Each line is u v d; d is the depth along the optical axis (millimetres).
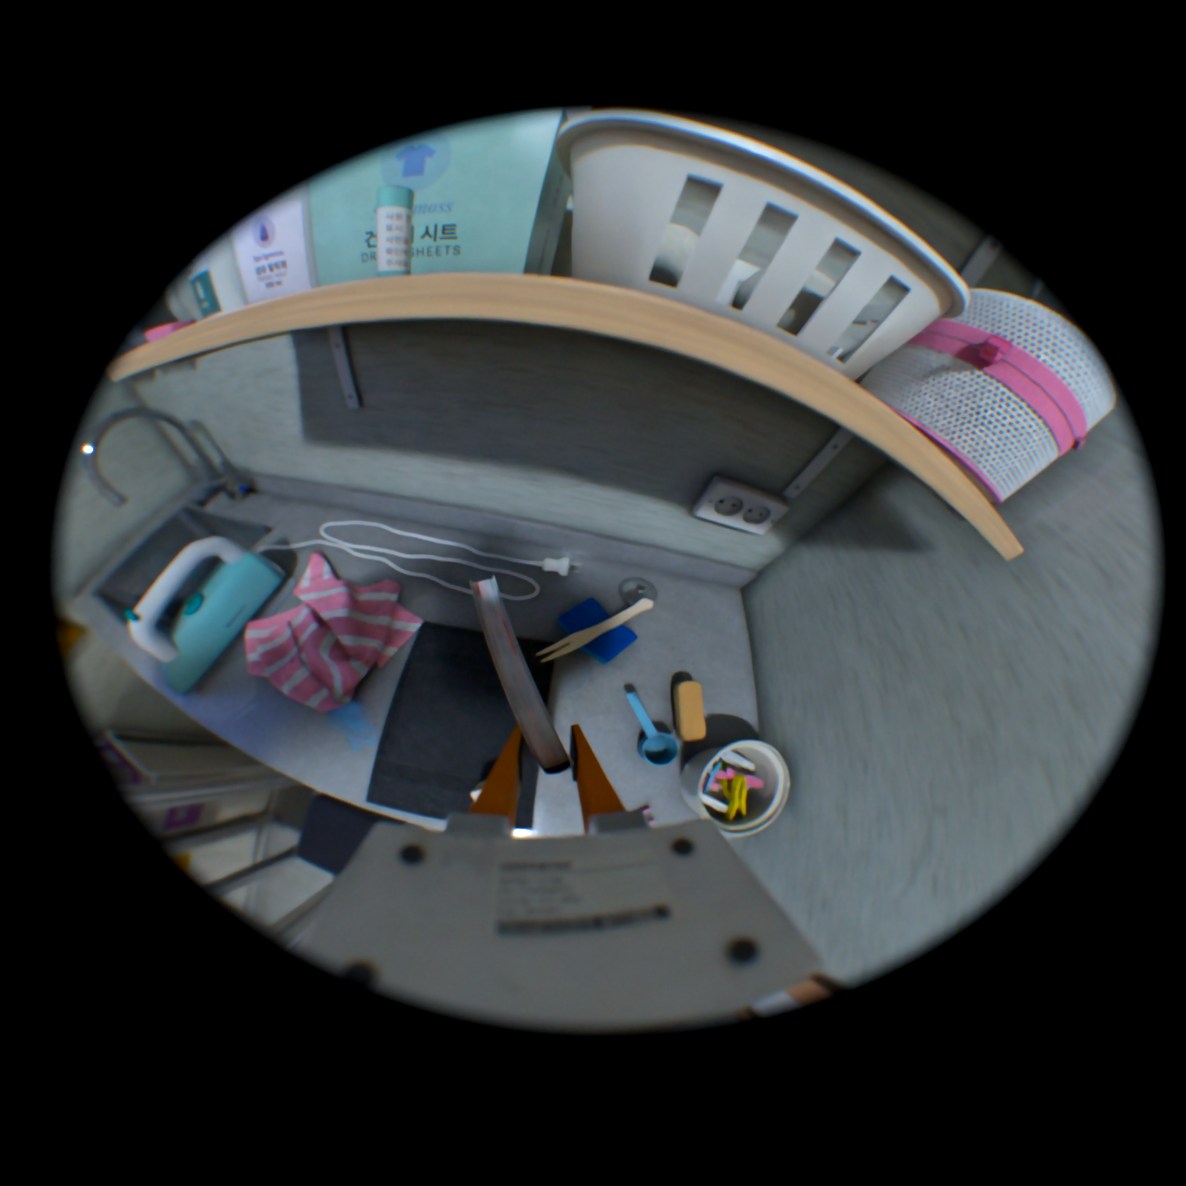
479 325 182
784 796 228
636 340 64
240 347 129
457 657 323
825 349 79
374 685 269
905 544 221
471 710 285
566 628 375
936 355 70
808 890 123
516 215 51
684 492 361
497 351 210
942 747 118
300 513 389
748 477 322
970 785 79
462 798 214
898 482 233
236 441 268
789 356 59
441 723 265
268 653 225
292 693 209
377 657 291
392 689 274
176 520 275
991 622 119
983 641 121
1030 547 93
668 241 65
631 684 362
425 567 399
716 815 241
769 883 165
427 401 259
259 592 250
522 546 474
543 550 480
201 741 319
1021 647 89
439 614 358
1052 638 68
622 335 63
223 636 195
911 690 172
